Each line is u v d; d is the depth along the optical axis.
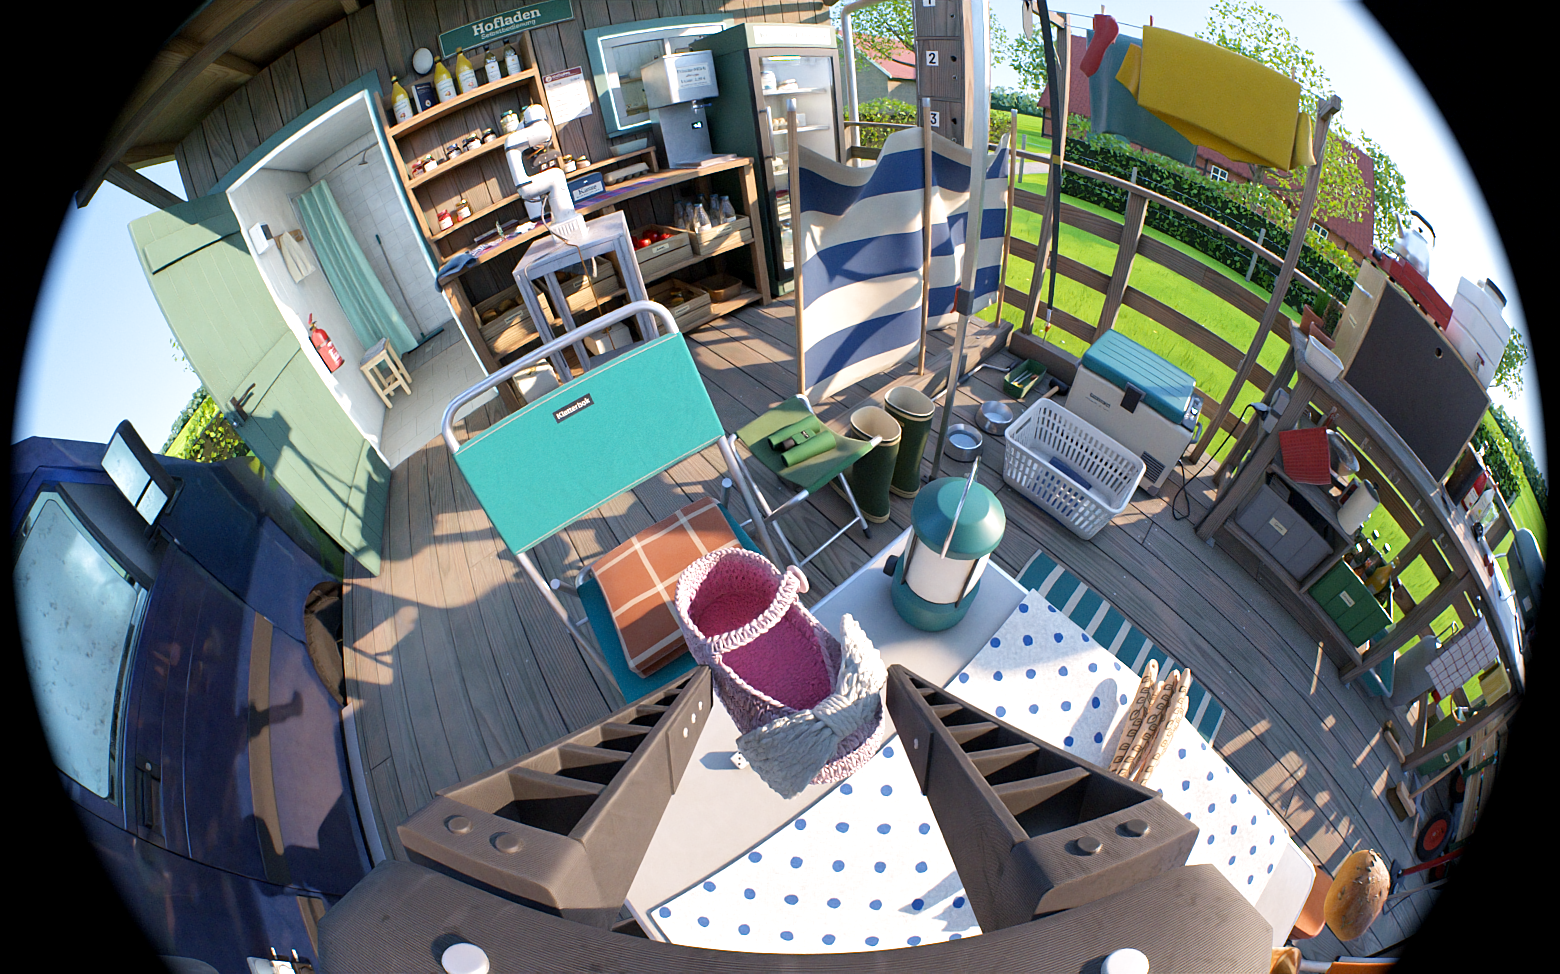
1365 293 0.360
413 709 1.133
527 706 1.149
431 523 1.703
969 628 0.488
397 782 0.952
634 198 2.130
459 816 0.050
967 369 1.902
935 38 1.065
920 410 1.306
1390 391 0.364
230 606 0.712
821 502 1.529
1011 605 0.497
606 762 0.083
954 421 1.717
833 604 0.532
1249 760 0.685
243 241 0.721
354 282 2.132
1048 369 1.862
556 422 0.709
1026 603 0.487
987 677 0.444
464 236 1.657
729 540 0.823
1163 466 1.242
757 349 2.200
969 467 1.556
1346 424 0.529
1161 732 0.316
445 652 1.278
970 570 0.392
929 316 1.652
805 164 0.893
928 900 0.303
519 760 0.074
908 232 1.247
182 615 0.449
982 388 1.838
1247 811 0.238
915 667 0.468
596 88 1.535
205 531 0.673
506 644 1.290
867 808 0.375
